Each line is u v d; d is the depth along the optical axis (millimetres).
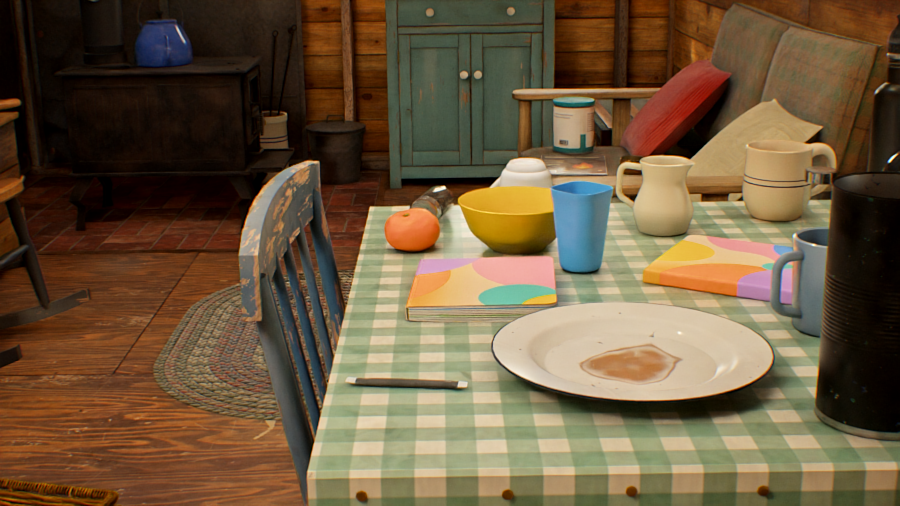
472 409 1020
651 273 1352
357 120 5670
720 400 1031
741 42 3509
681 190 1543
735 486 912
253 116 4577
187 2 5329
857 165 2632
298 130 5495
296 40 5380
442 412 1015
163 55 4464
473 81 5061
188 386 3031
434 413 1013
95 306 3674
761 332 1196
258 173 4911
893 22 2791
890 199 897
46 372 3145
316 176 1505
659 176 1534
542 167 1612
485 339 1187
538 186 1602
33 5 5328
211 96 4412
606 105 4607
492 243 1468
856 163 2631
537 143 5138
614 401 983
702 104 3488
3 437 2753
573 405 1025
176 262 4131
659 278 1348
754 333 1133
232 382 3048
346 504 913
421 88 5075
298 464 1193
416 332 1210
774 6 3784
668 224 1540
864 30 2983
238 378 3074
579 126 3741
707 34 4742
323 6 5514
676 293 1321
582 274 1395
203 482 2521
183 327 3462
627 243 1523
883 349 930
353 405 1032
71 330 3463
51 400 2961
